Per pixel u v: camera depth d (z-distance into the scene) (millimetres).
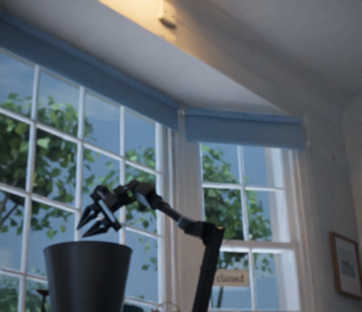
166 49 3625
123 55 3661
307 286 3915
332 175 4499
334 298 4014
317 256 4017
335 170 4556
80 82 3533
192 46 3718
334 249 4140
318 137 4520
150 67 3775
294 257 4003
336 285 4080
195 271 3786
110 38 3518
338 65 4359
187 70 3815
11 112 3271
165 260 3748
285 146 4213
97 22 3392
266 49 4160
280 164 4325
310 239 4043
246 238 4047
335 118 4800
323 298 3851
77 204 3421
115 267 1972
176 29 3654
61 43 3482
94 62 3633
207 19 3834
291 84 4425
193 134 4106
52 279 1959
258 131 4221
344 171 4656
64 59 3505
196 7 3753
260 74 4190
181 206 3912
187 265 3782
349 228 4444
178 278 3721
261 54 4173
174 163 4014
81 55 3572
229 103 4160
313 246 4032
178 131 4034
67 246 1966
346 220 4447
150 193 1971
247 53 4104
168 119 4007
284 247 4009
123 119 3879
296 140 4257
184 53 3664
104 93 3647
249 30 3991
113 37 3511
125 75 3789
